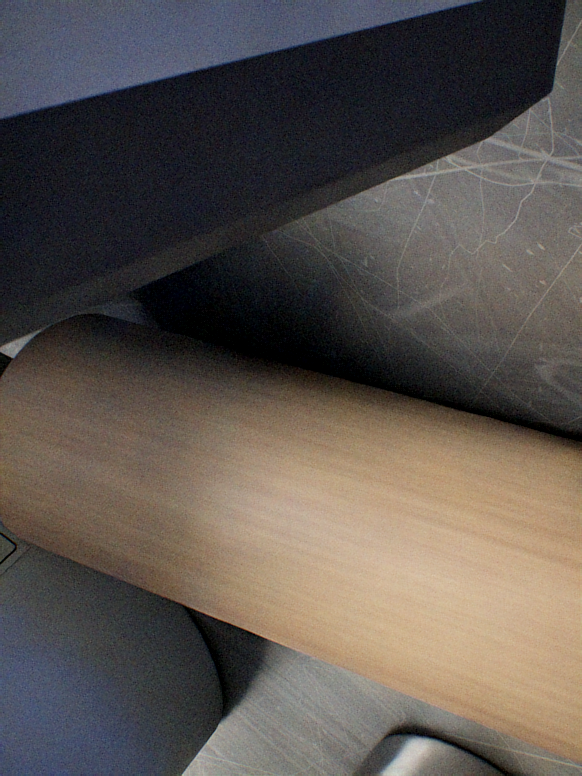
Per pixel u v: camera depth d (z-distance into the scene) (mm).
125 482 348
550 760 419
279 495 324
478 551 297
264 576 327
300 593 322
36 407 368
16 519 380
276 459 328
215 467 335
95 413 358
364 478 316
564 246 301
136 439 349
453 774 434
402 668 312
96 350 371
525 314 319
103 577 477
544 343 321
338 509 316
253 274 365
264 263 360
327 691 471
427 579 301
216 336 390
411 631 305
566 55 272
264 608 332
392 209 323
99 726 466
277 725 507
